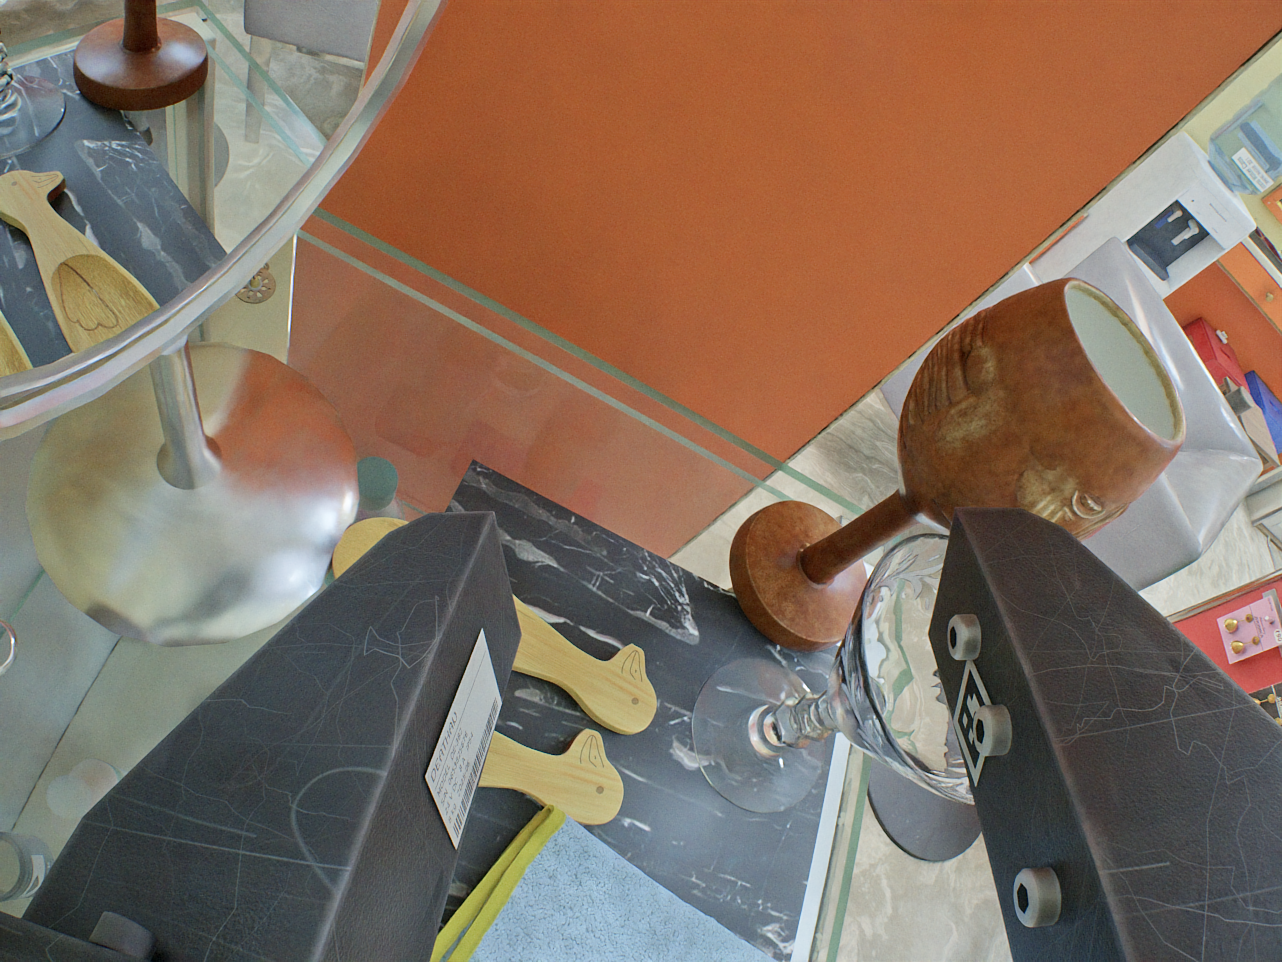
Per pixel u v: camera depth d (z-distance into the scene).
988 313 0.224
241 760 0.069
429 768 0.078
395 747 0.070
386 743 0.071
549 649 0.274
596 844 0.243
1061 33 0.297
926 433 0.230
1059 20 0.293
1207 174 1.921
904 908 1.333
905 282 0.443
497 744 0.250
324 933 0.053
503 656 0.109
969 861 1.452
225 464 0.238
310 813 0.064
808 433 0.577
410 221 0.513
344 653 0.082
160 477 0.225
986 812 0.082
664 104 0.394
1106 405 0.186
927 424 0.229
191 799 0.064
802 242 0.443
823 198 0.414
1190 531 1.079
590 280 0.515
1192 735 0.064
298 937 0.053
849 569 0.349
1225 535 2.822
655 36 0.362
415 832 0.073
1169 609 2.297
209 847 0.060
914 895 1.357
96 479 0.217
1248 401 1.901
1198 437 1.473
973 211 0.390
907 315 0.462
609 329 0.549
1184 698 0.068
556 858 0.238
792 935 0.269
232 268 0.184
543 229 0.490
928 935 1.326
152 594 0.214
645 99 0.394
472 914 0.220
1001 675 0.081
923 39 0.324
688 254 0.475
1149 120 0.313
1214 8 0.259
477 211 0.491
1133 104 0.310
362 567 0.097
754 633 0.328
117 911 0.053
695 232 0.459
